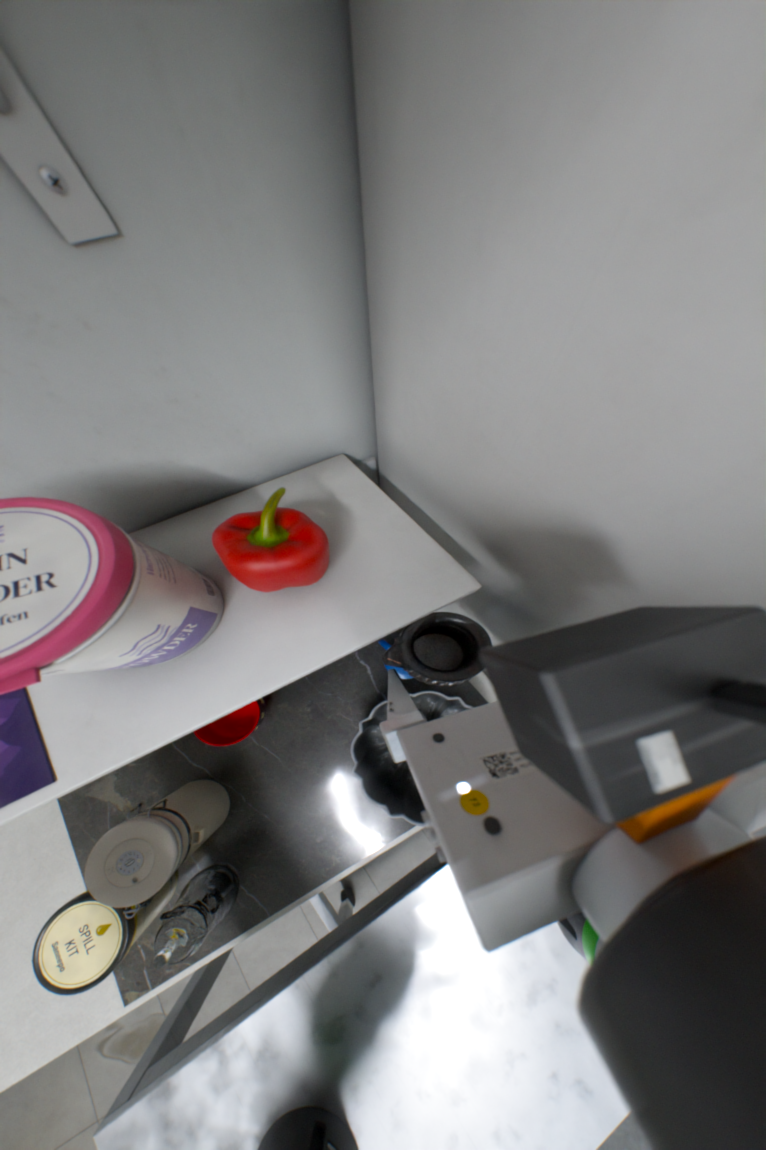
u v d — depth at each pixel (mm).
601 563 180
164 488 254
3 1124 960
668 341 96
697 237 79
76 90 99
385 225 146
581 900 90
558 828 99
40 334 144
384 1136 418
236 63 107
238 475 278
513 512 213
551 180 93
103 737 207
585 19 71
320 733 588
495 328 137
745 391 90
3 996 454
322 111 124
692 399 100
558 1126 419
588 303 105
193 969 462
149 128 110
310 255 163
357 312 199
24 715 211
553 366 128
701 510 120
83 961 391
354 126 131
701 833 85
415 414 229
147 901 399
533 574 246
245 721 590
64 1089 987
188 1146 417
